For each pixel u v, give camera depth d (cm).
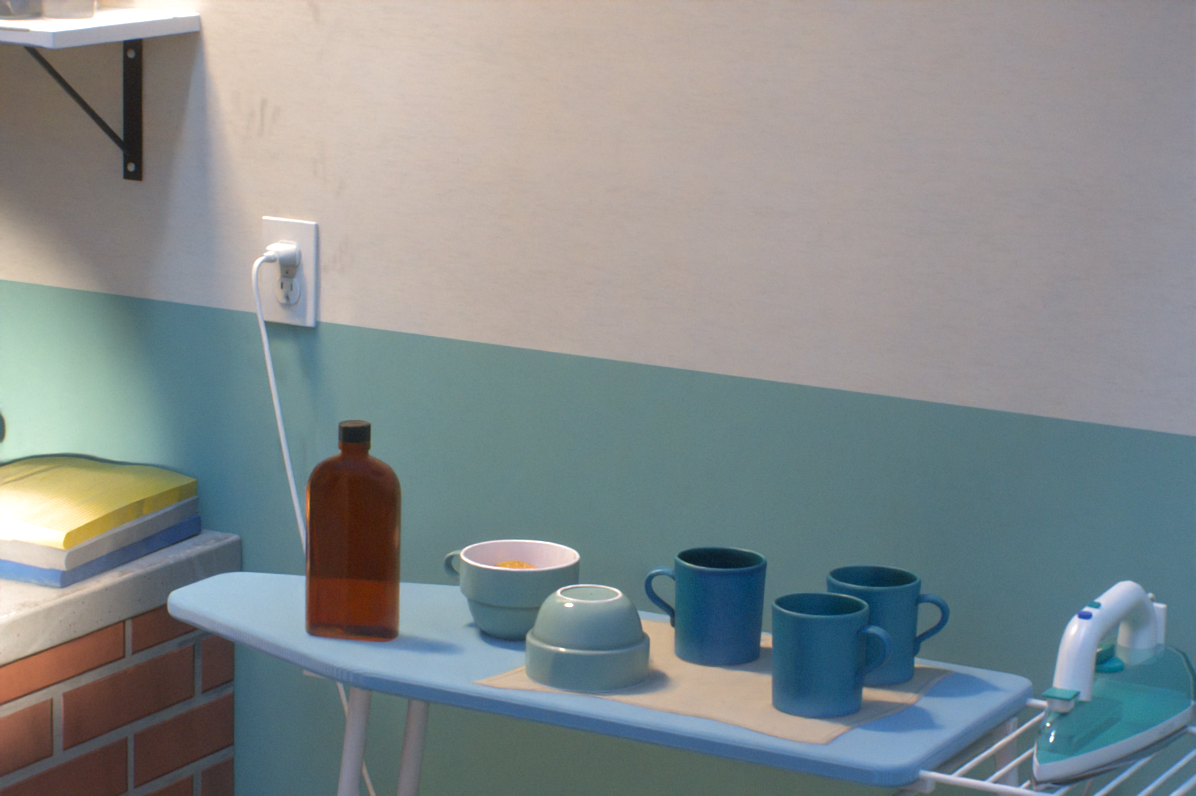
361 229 354.5
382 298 354.7
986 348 321.6
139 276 370.0
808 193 328.1
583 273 342.1
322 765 369.0
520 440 349.2
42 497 353.1
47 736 342.9
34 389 380.0
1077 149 313.7
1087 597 320.8
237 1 357.4
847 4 322.7
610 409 343.3
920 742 297.1
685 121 333.5
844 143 325.3
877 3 321.1
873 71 322.5
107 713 351.8
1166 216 310.5
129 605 351.3
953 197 320.7
